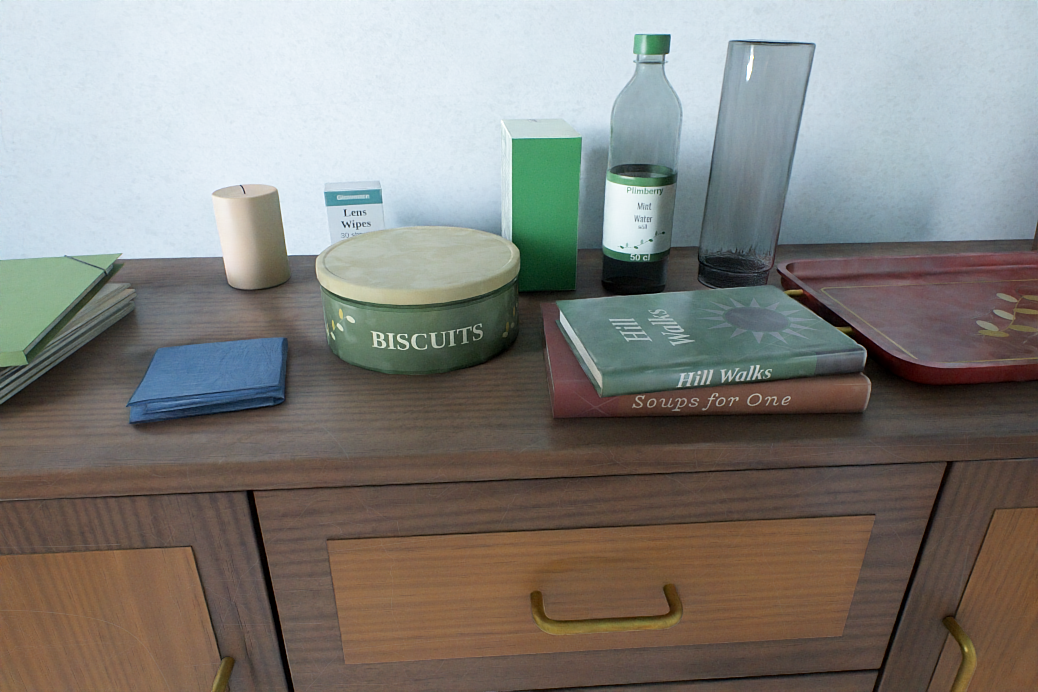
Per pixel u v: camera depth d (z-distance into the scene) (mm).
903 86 829
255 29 756
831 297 713
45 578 493
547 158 677
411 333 552
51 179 810
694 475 494
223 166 817
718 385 491
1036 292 726
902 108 841
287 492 477
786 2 781
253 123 798
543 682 578
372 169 830
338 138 812
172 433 490
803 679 598
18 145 791
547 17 771
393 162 828
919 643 588
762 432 491
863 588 555
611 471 481
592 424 501
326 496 481
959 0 792
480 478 476
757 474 498
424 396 537
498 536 505
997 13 801
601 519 506
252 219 711
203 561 498
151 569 496
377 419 507
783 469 498
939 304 697
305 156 818
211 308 697
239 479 463
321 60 774
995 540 540
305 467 463
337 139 812
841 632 573
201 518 482
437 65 785
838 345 510
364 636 539
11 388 536
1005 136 864
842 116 840
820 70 815
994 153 873
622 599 540
